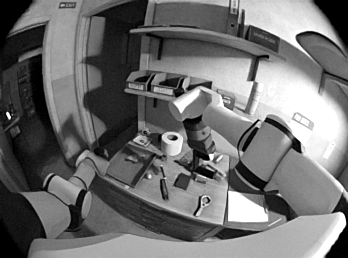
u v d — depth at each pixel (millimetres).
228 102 604
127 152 901
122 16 1342
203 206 612
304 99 547
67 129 1334
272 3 278
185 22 622
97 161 446
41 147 1608
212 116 294
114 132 2225
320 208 55
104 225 994
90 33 959
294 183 119
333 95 341
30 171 1088
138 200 697
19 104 2091
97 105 1636
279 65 541
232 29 401
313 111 535
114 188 747
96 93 1536
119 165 788
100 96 1632
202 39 601
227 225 522
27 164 1148
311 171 98
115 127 2213
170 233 915
